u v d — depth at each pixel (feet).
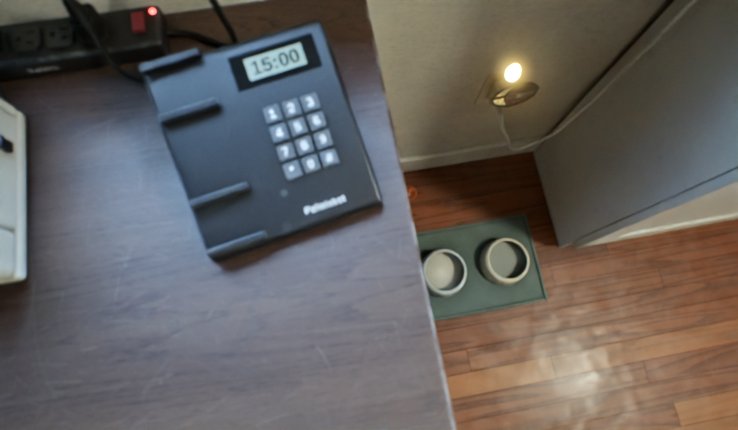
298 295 1.591
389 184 1.697
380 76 1.806
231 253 1.561
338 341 1.557
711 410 3.872
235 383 1.516
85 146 1.703
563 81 3.187
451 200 4.266
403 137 3.633
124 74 1.712
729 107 2.185
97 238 1.621
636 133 2.873
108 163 1.689
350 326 1.570
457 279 4.046
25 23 1.705
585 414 3.839
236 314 1.570
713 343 4.008
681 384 3.918
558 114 3.740
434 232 4.166
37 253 1.602
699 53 2.302
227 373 1.523
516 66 2.741
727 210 3.499
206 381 1.515
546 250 4.174
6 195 1.528
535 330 3.998
